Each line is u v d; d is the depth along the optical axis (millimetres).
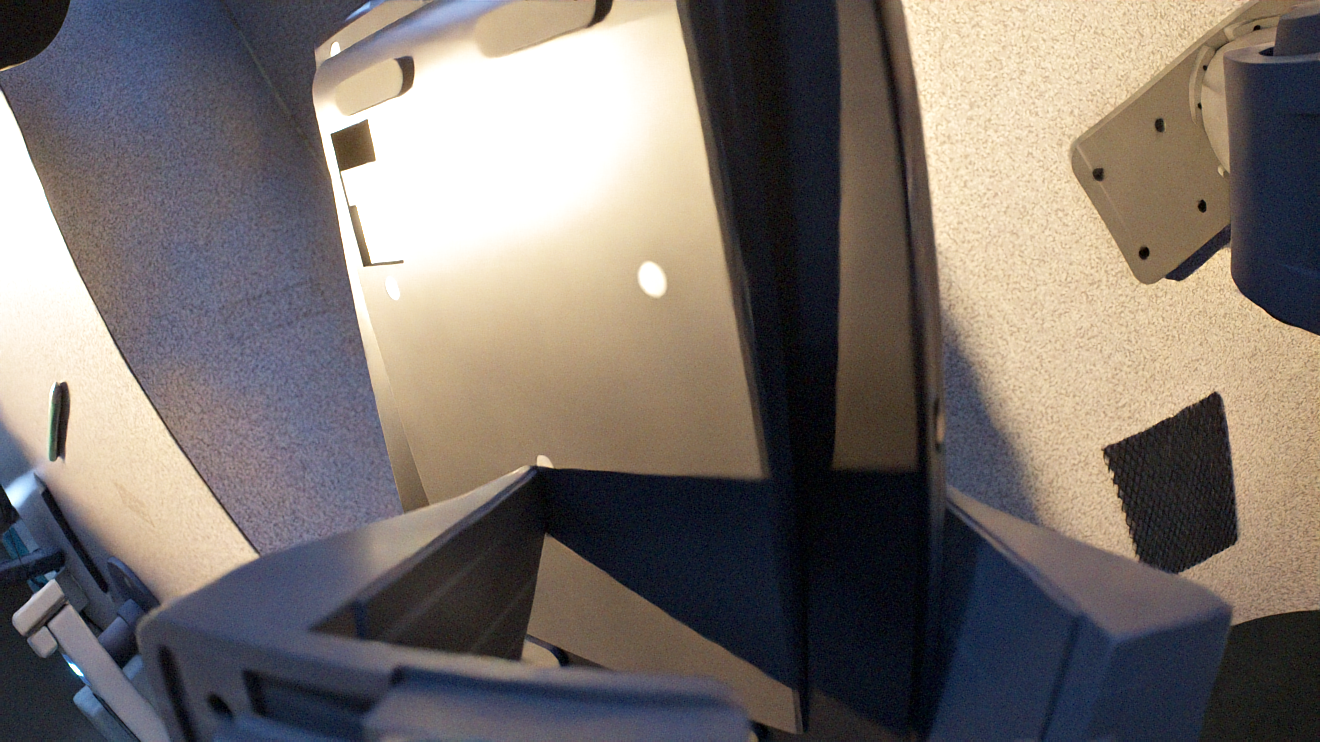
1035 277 303
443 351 142
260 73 422
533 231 115
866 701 108
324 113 142
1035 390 327
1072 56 251
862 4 81
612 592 136
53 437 413
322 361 397
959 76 279
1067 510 346
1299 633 1163
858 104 86
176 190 356
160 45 365
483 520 109
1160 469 310
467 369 139
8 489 708
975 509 106
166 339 329
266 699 63
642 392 112
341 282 424
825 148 90
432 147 123
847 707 111
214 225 370
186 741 63
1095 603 66
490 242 122
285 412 370
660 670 136
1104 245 282
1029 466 345
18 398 463
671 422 111
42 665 3112
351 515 378
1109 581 71
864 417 97
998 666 83
